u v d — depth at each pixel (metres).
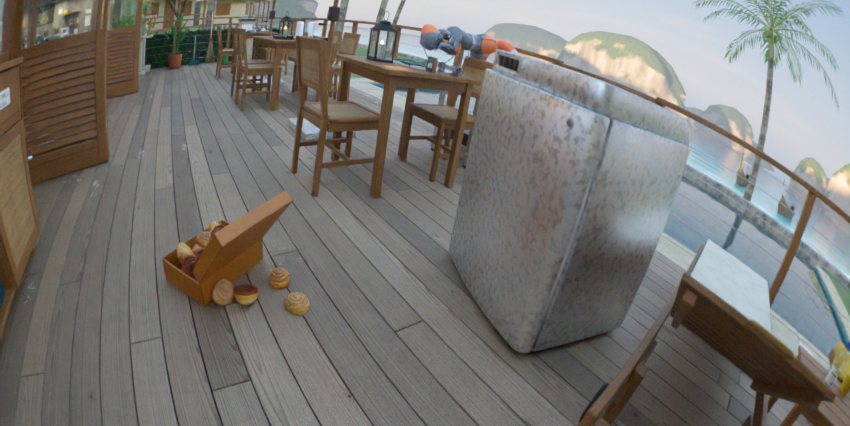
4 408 0.454
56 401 0.631
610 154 1.036
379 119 2.155
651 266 2.291
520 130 1.261
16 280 0.775
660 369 1.392
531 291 1.259
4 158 0.703
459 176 2.991
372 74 2.176
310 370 1.144
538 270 1.224
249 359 1.111
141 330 1.040
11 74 0.682
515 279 1.328
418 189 2.600
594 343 1.508
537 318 1.274
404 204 2.352
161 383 0.903
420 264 1.814
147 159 2.251
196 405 0.892
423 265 1.811
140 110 3.360
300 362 1.162
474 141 1.625
